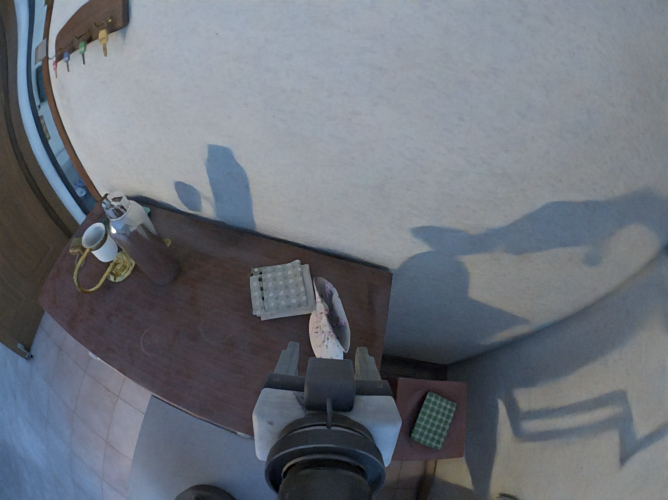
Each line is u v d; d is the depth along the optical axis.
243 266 0.483
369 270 0.525
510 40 0.161
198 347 0.380
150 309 0.396
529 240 0.372
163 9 0.174
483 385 0.844
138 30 0.193
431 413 0.651
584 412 0.356
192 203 0.505
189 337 0.386
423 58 0.208
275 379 0.166
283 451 0.100
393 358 1.197
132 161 0.424
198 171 0.418
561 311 0.534
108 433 0.729
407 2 0.164
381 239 0.468
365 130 0.297
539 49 0.153
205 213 0.526
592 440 0.273
